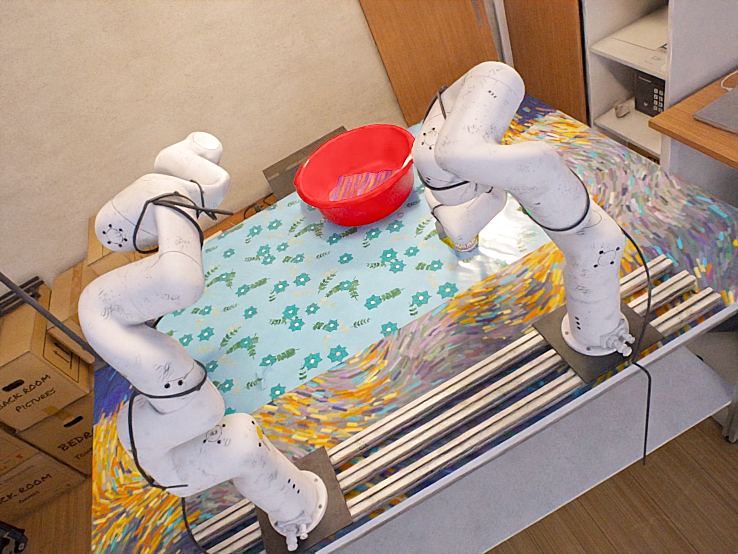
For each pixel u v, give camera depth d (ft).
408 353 4.038
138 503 3.989
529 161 2.288
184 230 2.407
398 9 6.831
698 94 5.486
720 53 5.409
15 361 6.469
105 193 7.270
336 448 3.597
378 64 7.641
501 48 8.221
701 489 5.210
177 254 2.311
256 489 2.864
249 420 2.773
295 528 3.195
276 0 6.648
